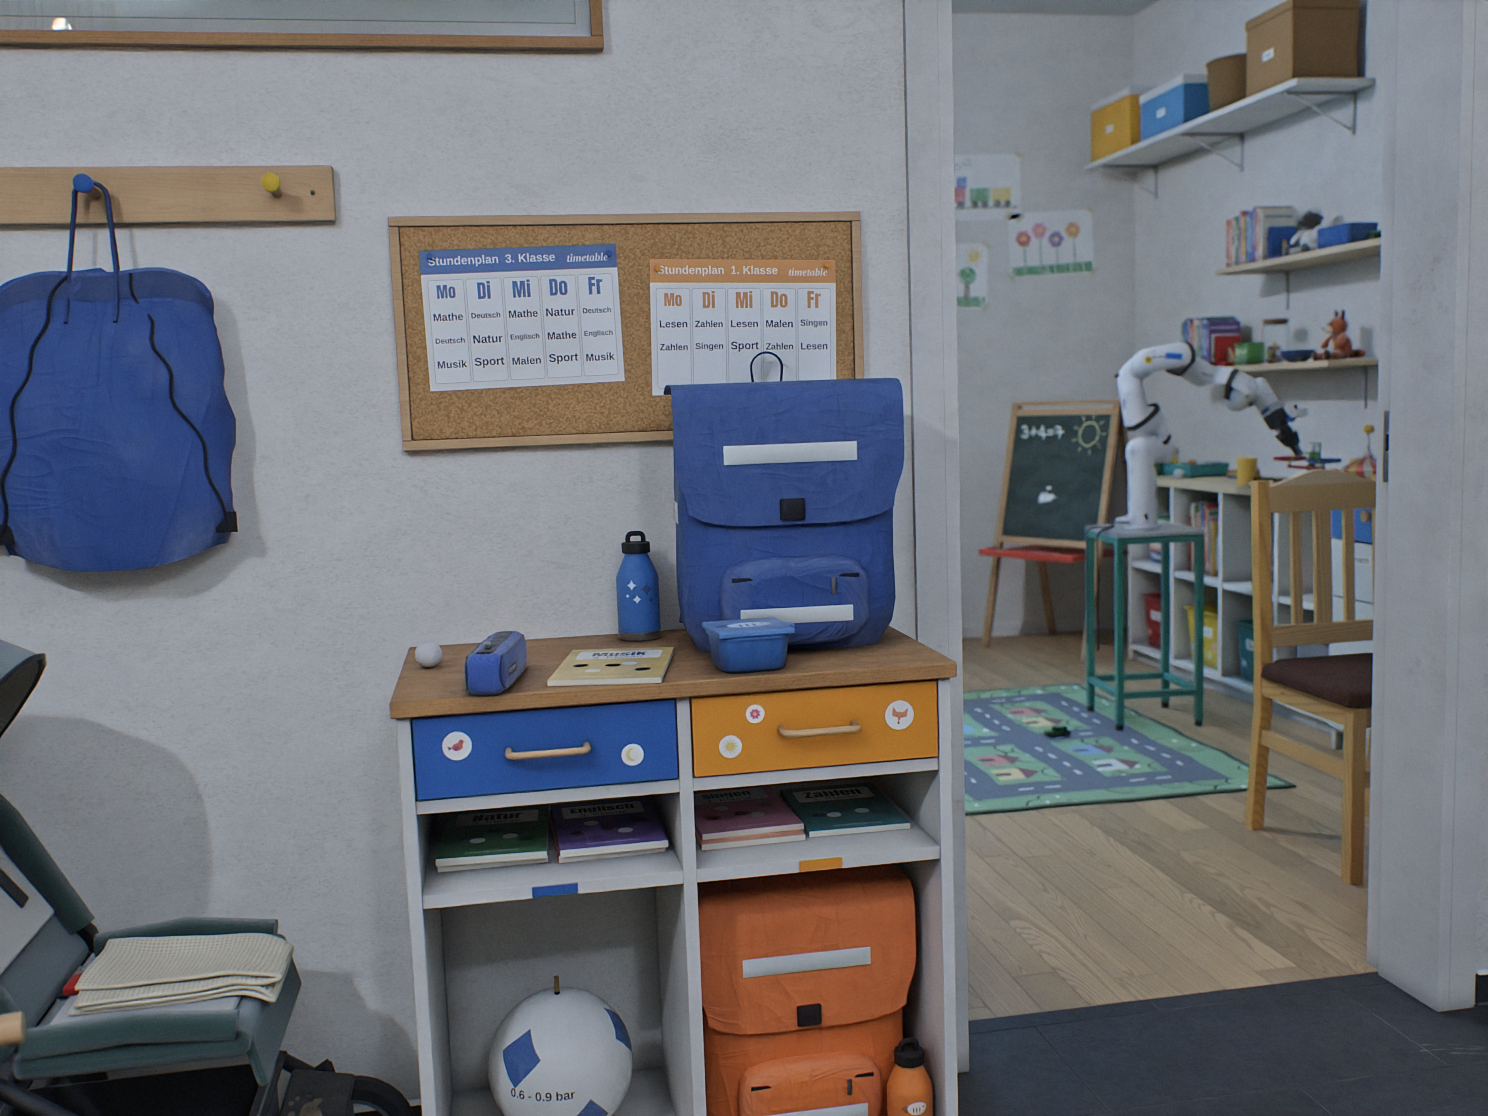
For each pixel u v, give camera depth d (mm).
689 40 2091
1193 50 5831
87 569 1934
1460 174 2334
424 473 2091
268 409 2040
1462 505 2405
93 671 2036
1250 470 4983
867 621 1939
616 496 2148
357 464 2072
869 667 1822
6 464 1894
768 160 2133
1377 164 4678
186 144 1979
